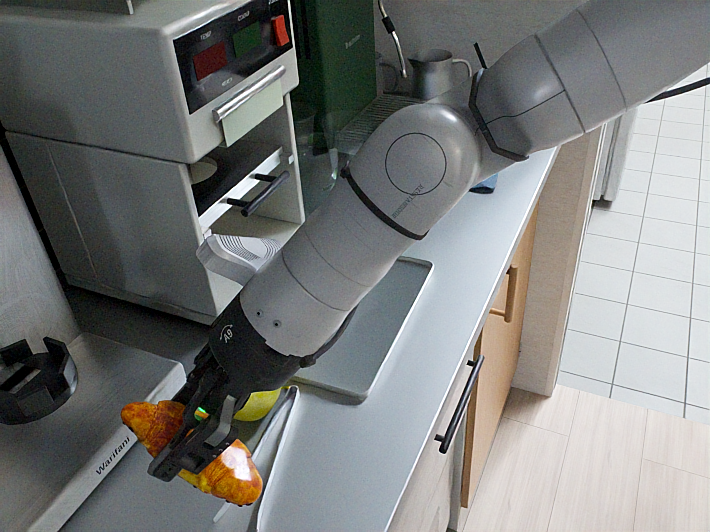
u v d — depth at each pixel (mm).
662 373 1950
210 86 696
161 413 536
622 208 2698
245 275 481
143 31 625
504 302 1357
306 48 1139
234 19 710
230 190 839
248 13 731
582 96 365
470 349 839
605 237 2537
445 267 961
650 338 2073
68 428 689
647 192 2788
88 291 965
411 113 384
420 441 708
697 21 338
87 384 740
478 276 938
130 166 745
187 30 646
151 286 868
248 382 473
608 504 1612
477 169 405
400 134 381
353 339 842
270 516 645
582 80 361
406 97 1496
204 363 524
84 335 809
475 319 864
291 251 447
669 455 1716
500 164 440
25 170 838
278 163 937
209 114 707
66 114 740
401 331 846
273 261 460
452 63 1368
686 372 1947
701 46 345
